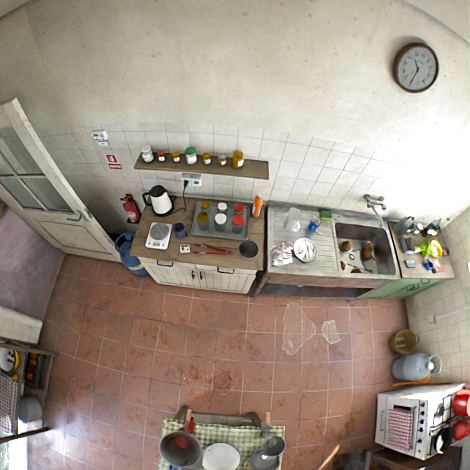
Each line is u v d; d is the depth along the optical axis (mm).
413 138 1084
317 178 1538
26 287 2161
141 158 1418
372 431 1531
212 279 1953
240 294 2338
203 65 936
